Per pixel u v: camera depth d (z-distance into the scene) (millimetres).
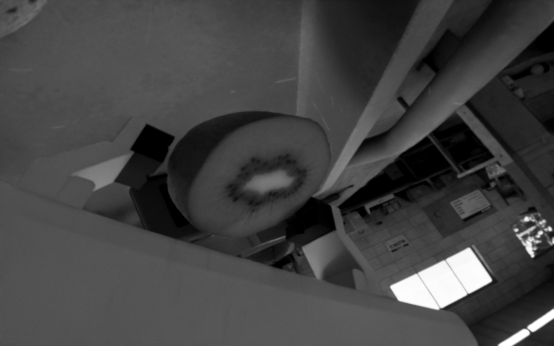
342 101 168
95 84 130
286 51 164
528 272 4604
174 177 85
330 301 75
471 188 5129
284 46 159
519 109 1528
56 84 120
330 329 69
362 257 111
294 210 120
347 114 171
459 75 187
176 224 235
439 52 1838
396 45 102
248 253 794
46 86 118
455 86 197
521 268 4634
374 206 4386
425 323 92
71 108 137
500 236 4837
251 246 516
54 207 51
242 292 62
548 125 1781
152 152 86
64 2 88
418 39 100
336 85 164
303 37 157
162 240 60
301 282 74
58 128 147
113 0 96
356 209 4806
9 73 104
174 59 136
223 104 190
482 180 4514
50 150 160
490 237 4835
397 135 299
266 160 93
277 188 105
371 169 610
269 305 63
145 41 119
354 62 134
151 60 131
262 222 110
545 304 3834
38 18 89
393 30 99
